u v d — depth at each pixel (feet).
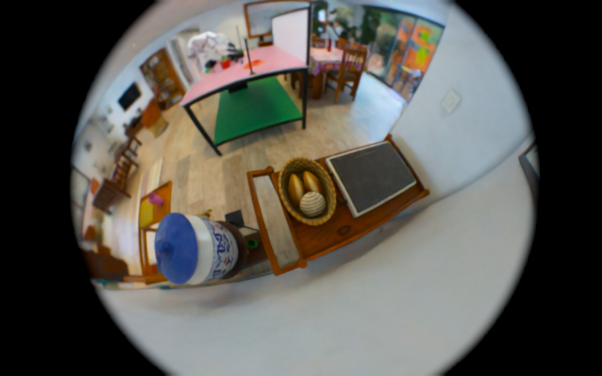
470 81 0.537
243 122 5.064
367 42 7.236
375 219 1.790
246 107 5.568
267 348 0.369
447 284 0.297
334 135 5.796
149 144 5.984
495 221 0.247
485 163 0.787
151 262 2.887
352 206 1.721
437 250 0.643
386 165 2.005
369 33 6.307
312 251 1.609
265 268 3.519
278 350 0.350
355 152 2.091
